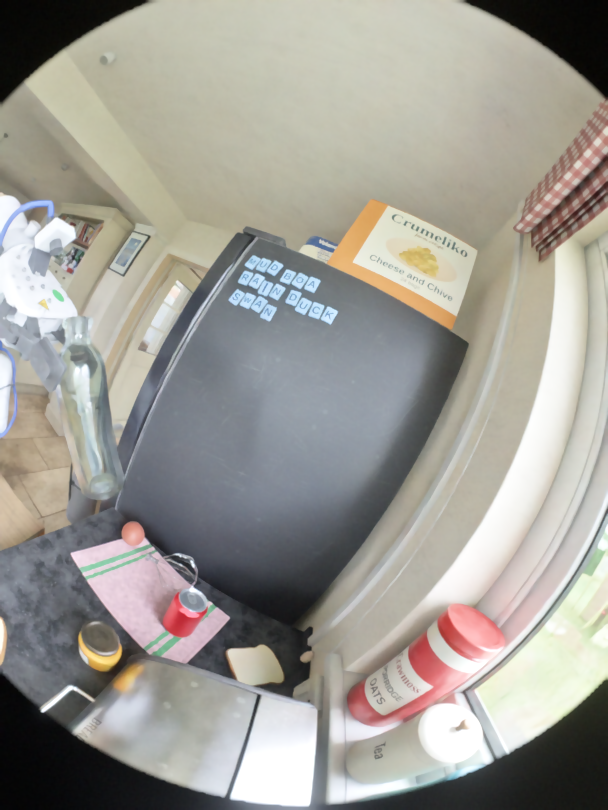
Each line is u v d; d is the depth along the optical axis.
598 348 0.222
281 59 0.289
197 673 0.148
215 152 0.863
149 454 0.551
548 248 0.290
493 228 0.621
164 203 1.454
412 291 0.547
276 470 0.526
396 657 0.196
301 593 0.492
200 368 0.560
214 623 0.354
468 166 0.460
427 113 0.354
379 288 0.558
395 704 0.121
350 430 0.523
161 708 0.070
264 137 0.700
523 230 0.321
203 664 0.238
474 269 0.771
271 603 0.493
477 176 0.473
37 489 0.891
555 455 0.249
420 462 0.544
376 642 0.247
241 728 0.077
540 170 0.290
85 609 0.197
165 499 0.538
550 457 0.250
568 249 0.272
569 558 0.144
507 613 0.170
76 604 0.191
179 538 0.526
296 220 1.253
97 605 0.225
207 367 0.559
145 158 0.985
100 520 0.429
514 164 0.341
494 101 0.190
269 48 0.240
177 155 0.930
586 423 0.217
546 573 0.165
